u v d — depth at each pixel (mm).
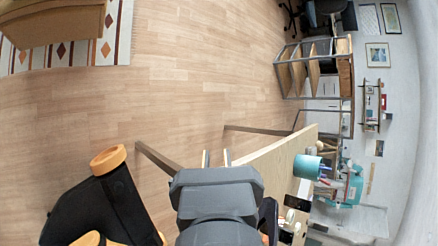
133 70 793
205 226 115
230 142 1394
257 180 181
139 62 814
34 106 391
